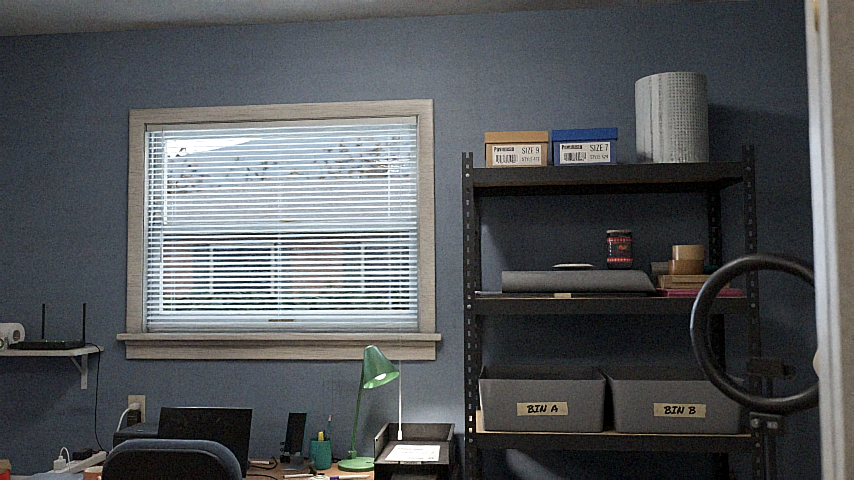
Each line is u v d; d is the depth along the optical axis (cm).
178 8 274.7
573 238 273.9
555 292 235.8
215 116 290.6
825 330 88.2
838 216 84.9
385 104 282.8
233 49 292.5
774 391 263.2
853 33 85.6
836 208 85.0
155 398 288.4
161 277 297.0
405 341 276.4
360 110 284.2
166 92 294.6
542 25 279.3
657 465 266.3
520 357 273.7
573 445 228.4
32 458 292.7
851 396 83.7
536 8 277.8
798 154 266.6
